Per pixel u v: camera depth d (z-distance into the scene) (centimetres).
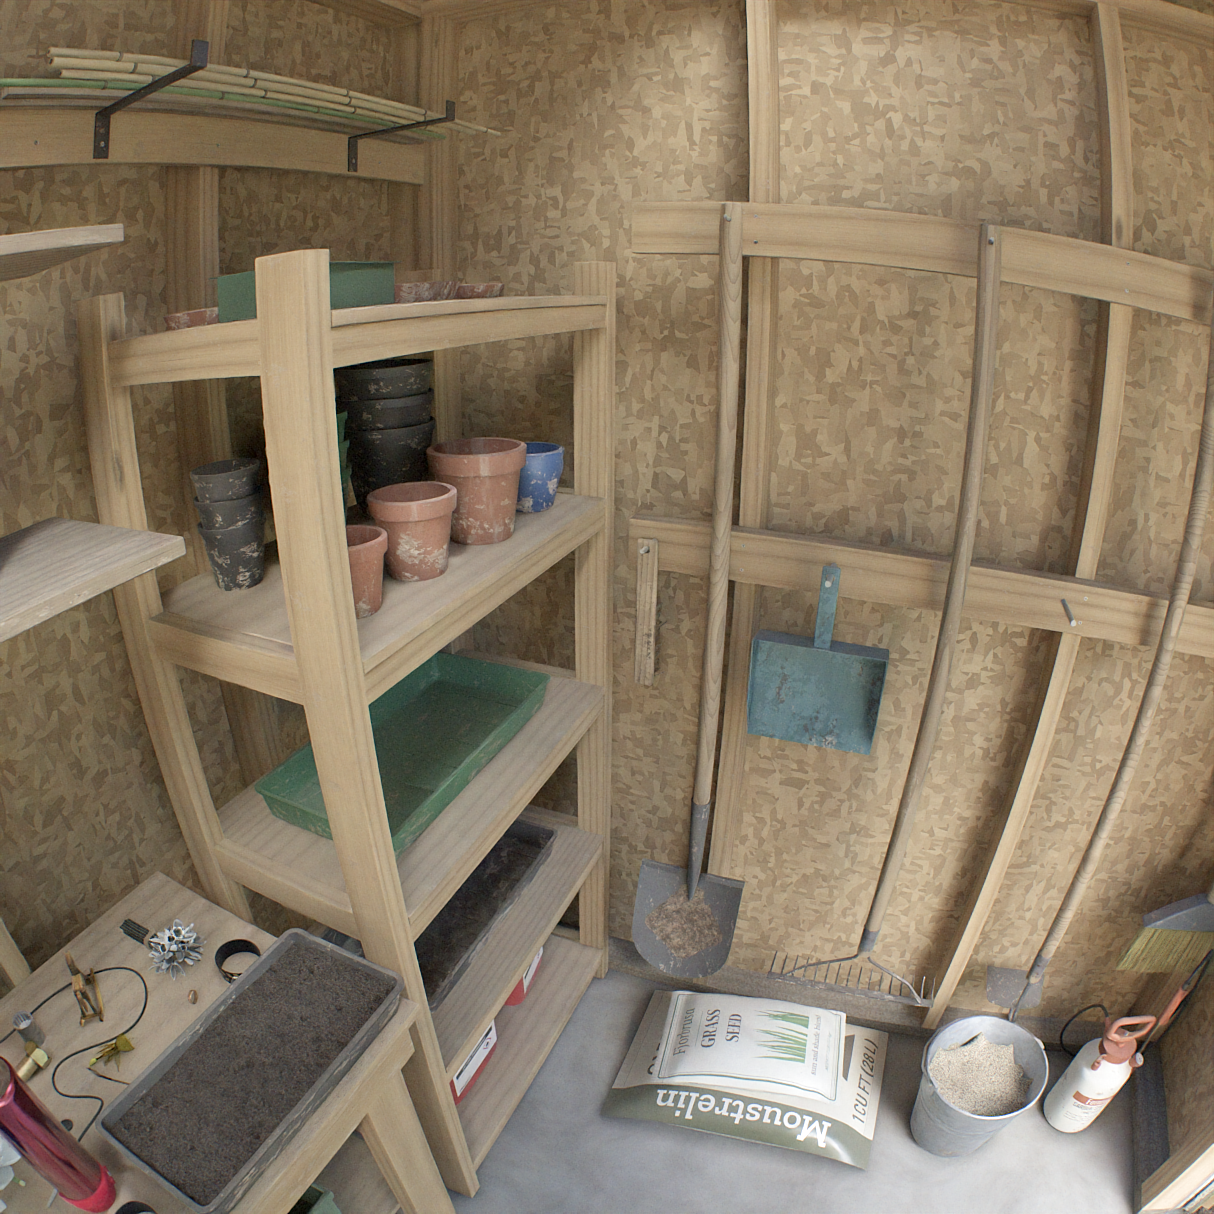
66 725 92.0
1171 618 100.7
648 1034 167.9
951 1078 132.2
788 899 172.8
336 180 124.0
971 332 115.4
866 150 110.0
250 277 73.3
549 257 138.9
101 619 96.8
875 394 126.3
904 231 103.0
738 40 109.3
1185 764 123.5
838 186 114.5
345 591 75.3
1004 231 96.6
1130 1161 111.7
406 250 142.4
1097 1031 148.2
